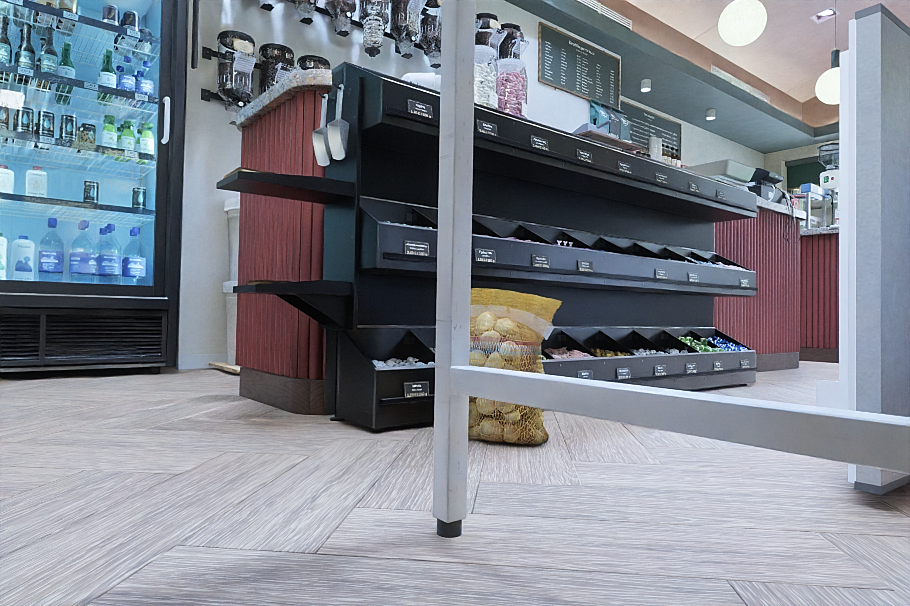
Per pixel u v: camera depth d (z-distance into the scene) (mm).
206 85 2933
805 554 718
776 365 3411
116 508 839
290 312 1691
